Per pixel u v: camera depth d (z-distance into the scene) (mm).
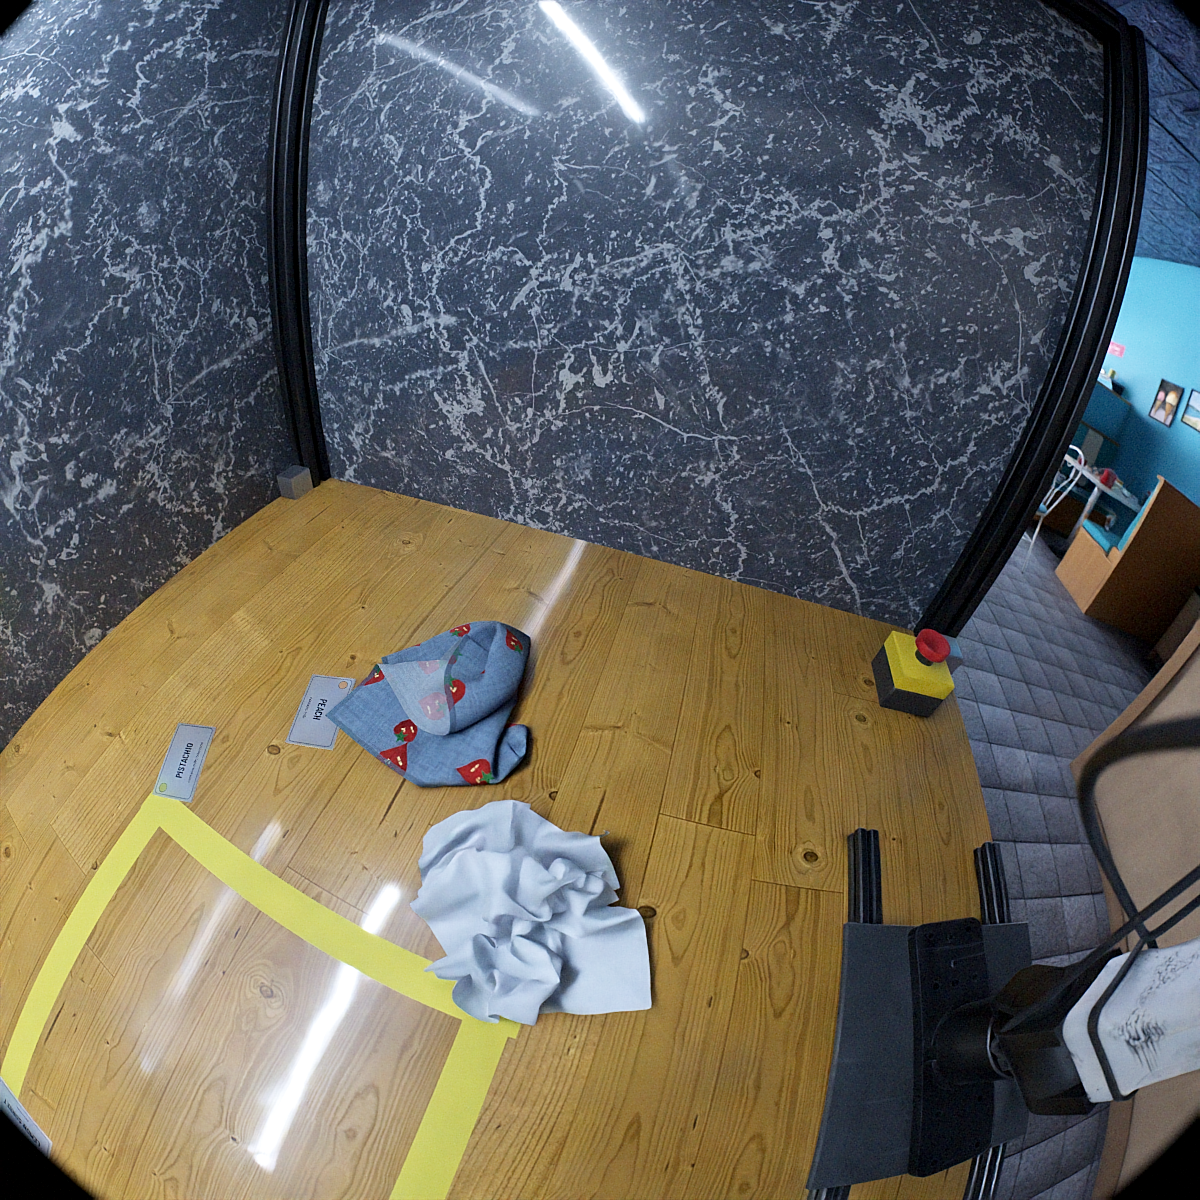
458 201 387
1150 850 637
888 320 357
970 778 363
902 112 232
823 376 409
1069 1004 77
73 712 263
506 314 455
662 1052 190
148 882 191
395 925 234
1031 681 1561
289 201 380
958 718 427
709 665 459
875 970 209
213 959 172
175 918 181
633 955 237
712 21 224
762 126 284
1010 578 2281
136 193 210
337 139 350
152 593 408
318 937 212
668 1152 132
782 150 293
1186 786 591
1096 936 630
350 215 411
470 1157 119
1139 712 904
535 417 520
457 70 292
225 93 224
